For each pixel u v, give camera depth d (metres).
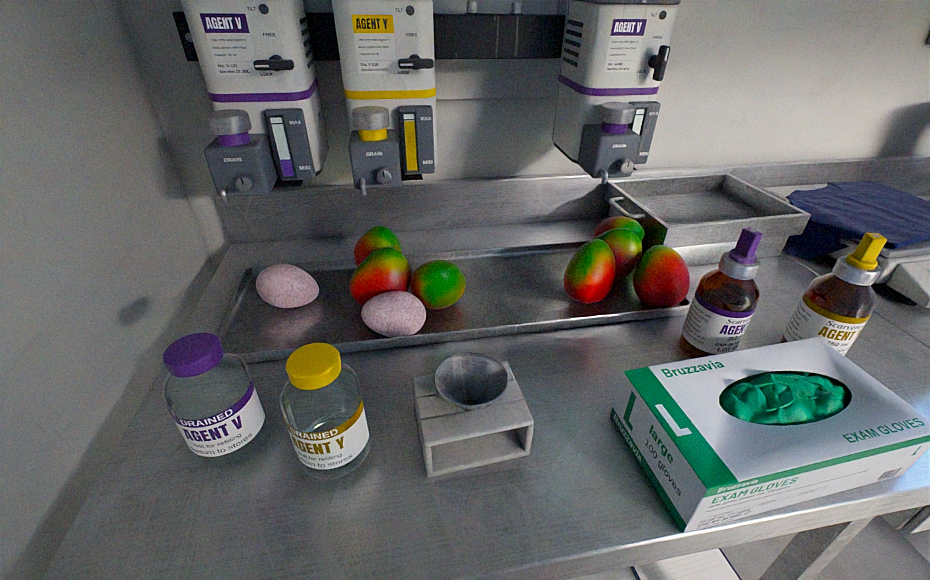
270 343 0.540
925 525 0.523
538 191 0.804
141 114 0.605
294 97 0.484
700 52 0.740
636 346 0.550
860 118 0.868
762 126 0.838
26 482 0.379
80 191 0.475
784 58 0.772
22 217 0.399
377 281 0.553
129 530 0.356
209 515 0.367
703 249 0.697
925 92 0.862
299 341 0.544
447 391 0.403
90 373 0.466
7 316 0.375
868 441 0.361
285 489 0.387
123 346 0.524
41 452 0.397
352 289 0.566
